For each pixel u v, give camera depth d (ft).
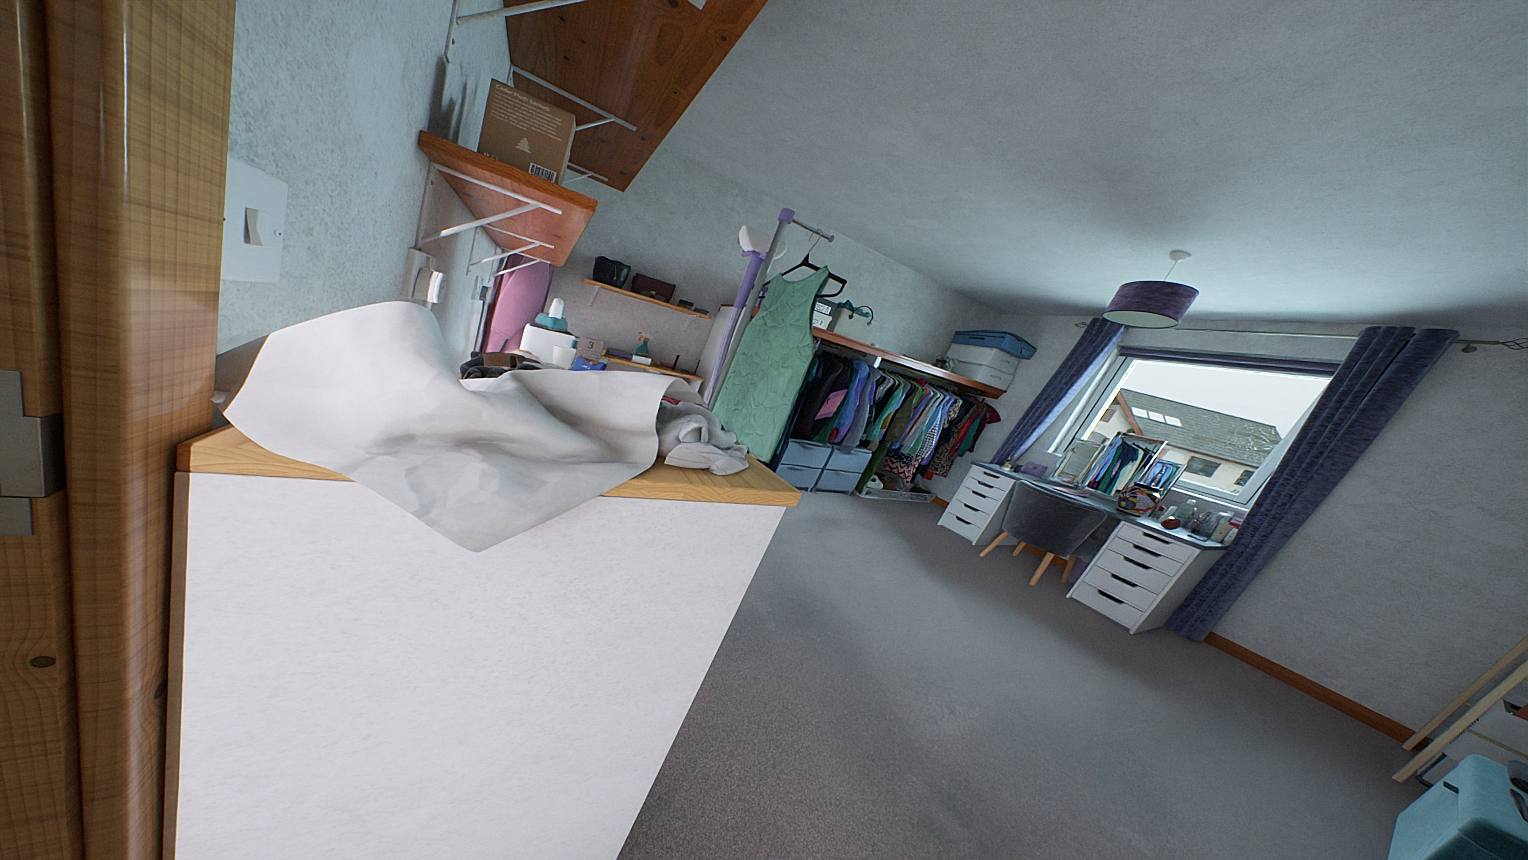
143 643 0.806
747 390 3.748
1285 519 7.421
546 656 1.285
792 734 3.682
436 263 2.291
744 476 1.462
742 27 2.106
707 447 1.349
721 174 8.331
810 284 3.239
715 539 1.371
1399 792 5.111
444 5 1.599
